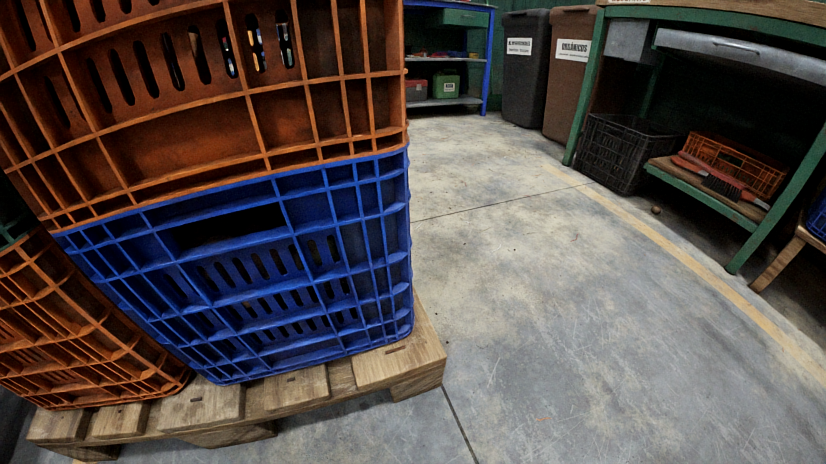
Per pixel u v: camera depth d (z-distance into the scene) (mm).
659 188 1141
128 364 231
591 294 621
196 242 298
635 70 1215
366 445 372
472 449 367
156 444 315
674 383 403
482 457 354
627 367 452
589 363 472
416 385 405
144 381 247
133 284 178
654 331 511
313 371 347
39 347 153
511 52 1710
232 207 178
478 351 516
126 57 102
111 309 205
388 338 370
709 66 783
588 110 1311
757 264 653
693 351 450
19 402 266
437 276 692
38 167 95
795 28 289
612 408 391
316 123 179
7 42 52
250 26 383
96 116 107
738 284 591
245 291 240
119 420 239
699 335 480
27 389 166
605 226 866
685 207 989
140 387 249
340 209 230
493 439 376
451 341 537
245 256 220
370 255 259
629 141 937
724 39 491
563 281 663
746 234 808
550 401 420
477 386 456
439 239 818
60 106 132
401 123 200
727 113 891
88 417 235
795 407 272
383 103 191
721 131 947
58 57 79
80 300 175
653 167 864
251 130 163
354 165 197
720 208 642
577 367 468
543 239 811
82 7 73
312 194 211
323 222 224
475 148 1497
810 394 275
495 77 2518
